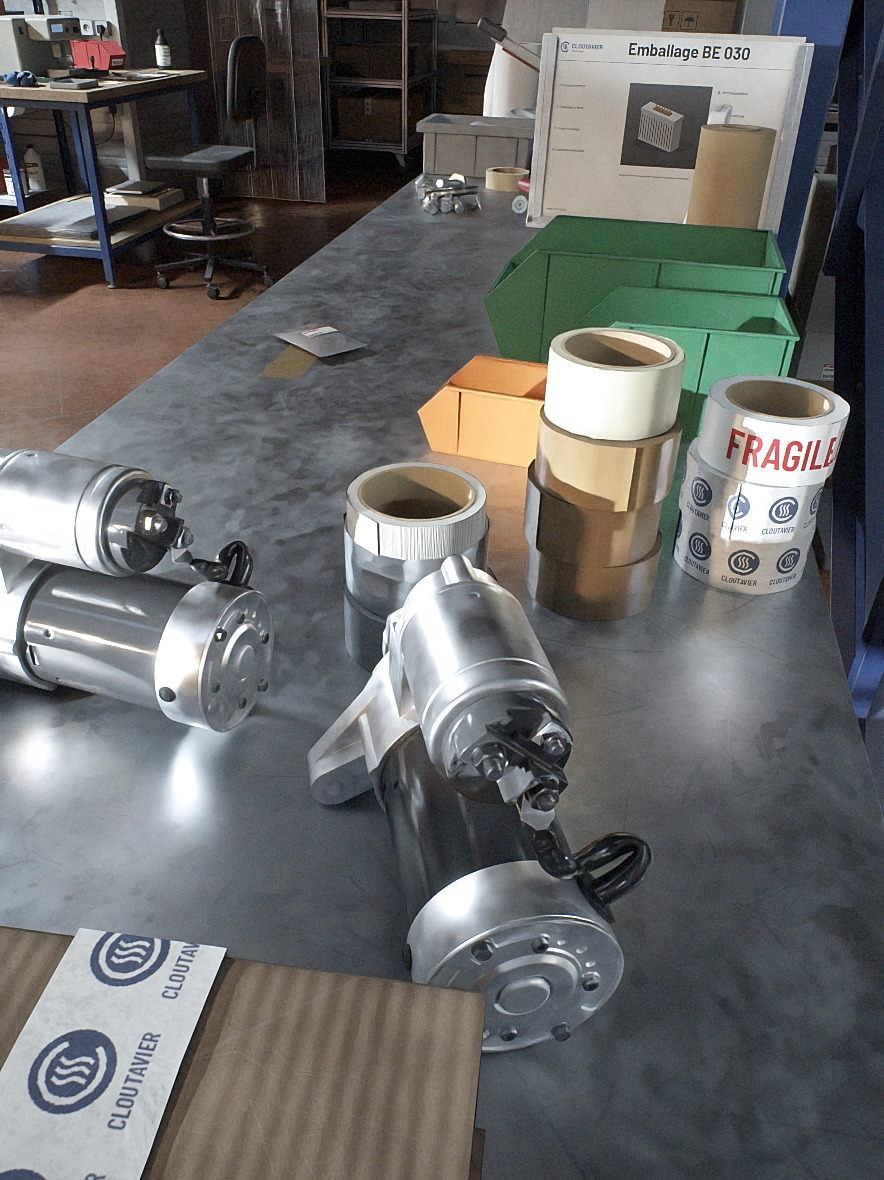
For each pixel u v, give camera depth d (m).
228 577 0.753
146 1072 0.263
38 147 5.561
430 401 0.937
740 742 0.604
